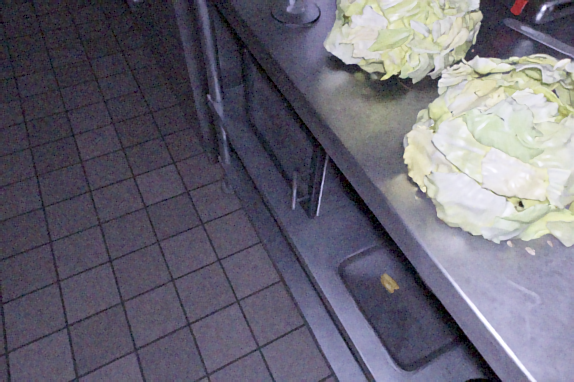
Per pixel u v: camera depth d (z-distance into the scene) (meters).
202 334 1.202
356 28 0.476
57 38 2.039
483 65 0.370
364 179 0.433
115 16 2.169
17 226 1.404
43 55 1.957
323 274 0.852
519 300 0.350
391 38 0.455
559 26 0.599
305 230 0.914
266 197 0.972
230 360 1.161
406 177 0.427
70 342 1.182
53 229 1.400
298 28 0.584
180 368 1.146
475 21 0.471
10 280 1.289
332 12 0.611
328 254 0.880
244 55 0.901
